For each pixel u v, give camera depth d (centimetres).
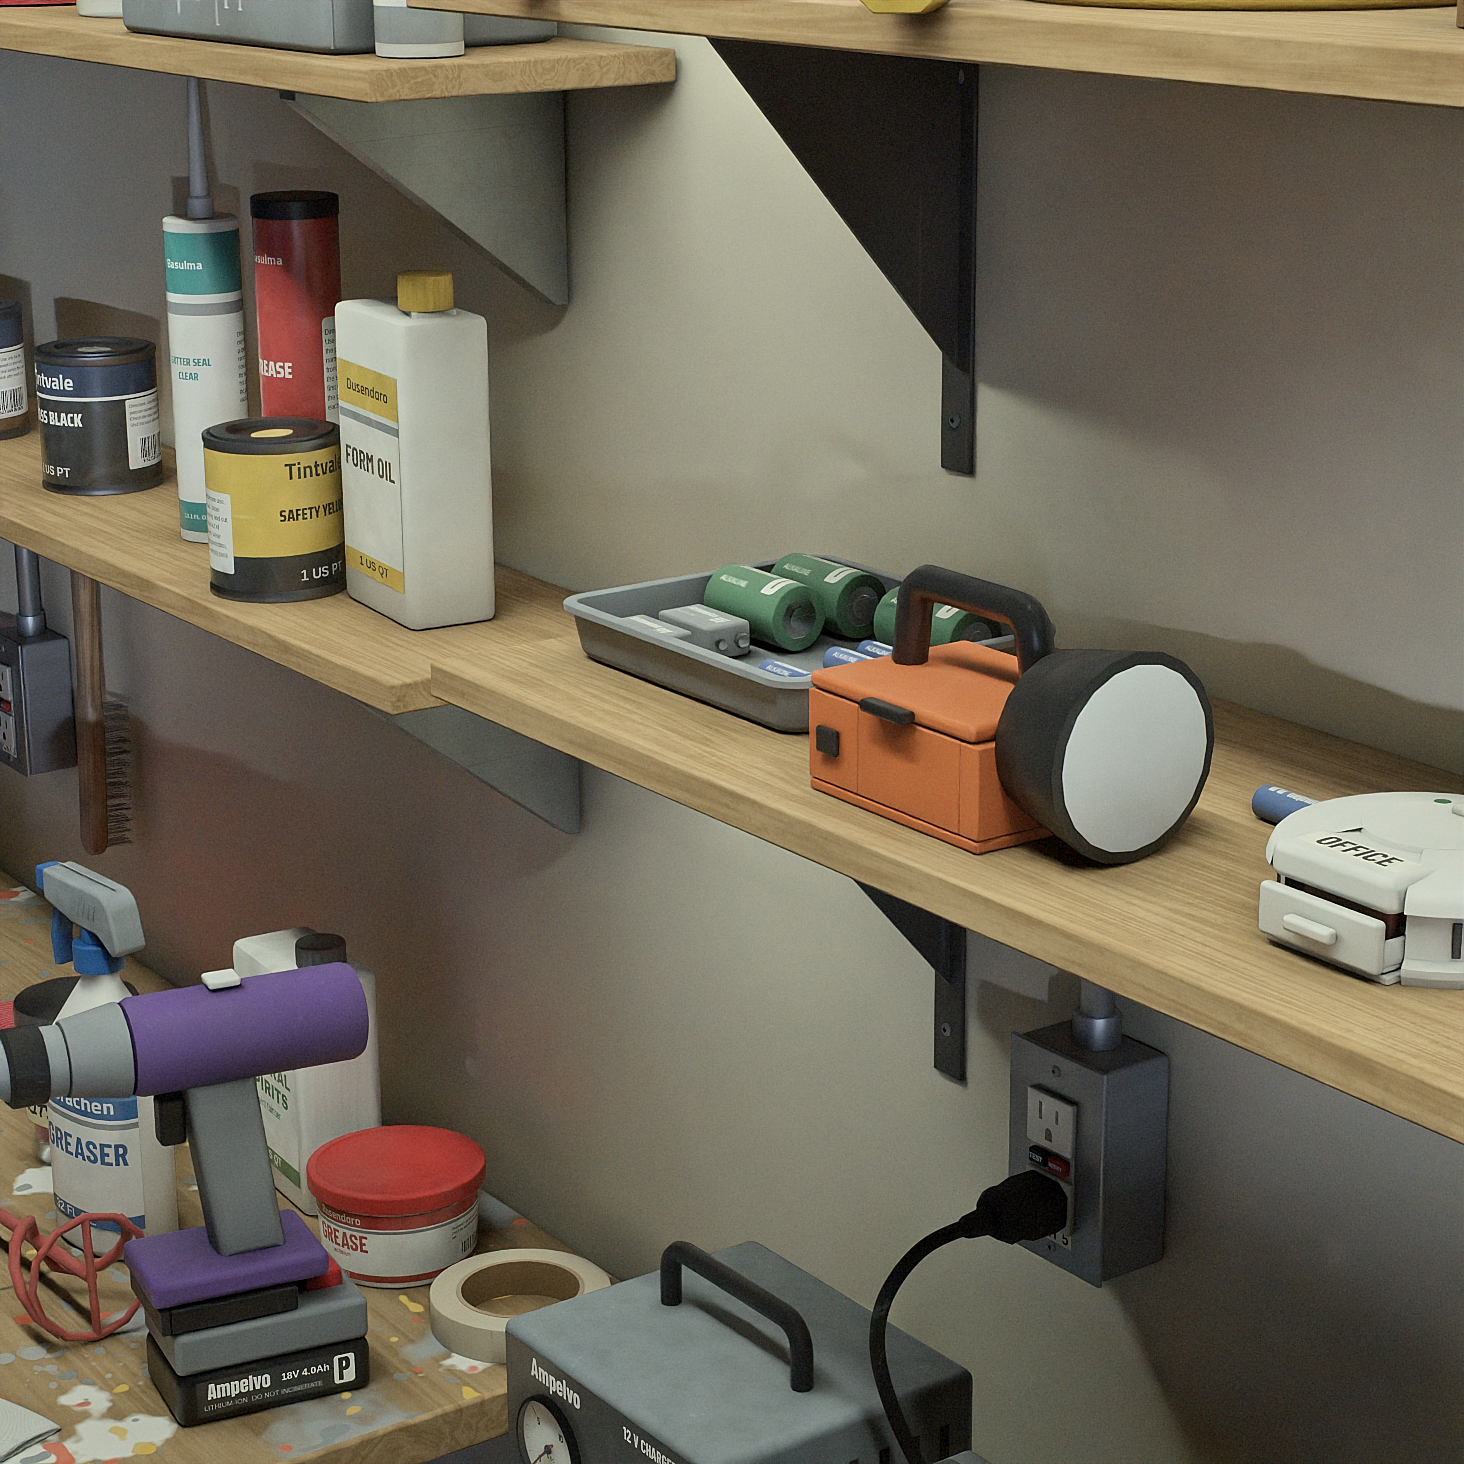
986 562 163.0
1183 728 126.8
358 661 180.5
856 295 168.1
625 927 199.0
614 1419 161.7
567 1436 165.4
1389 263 136.7
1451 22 107.8
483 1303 203.2
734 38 127.6
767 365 175.9
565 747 148.3
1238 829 131.2
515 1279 204.0
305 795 233.4
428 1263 205.1
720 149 176.0
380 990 228.8
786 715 144.0
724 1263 176.2
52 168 251.4
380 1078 231.3
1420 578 138.4
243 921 246.3
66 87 246.5
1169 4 114.7
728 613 159.2
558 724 148.4
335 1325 190.2
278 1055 185.0
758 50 149.9
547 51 175.7
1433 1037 109.1
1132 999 117.5
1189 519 149.9
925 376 164.5
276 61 174.0
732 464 180.4
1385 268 136.9
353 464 190.4
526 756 196.9
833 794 135.5
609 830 198.6
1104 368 153.0
